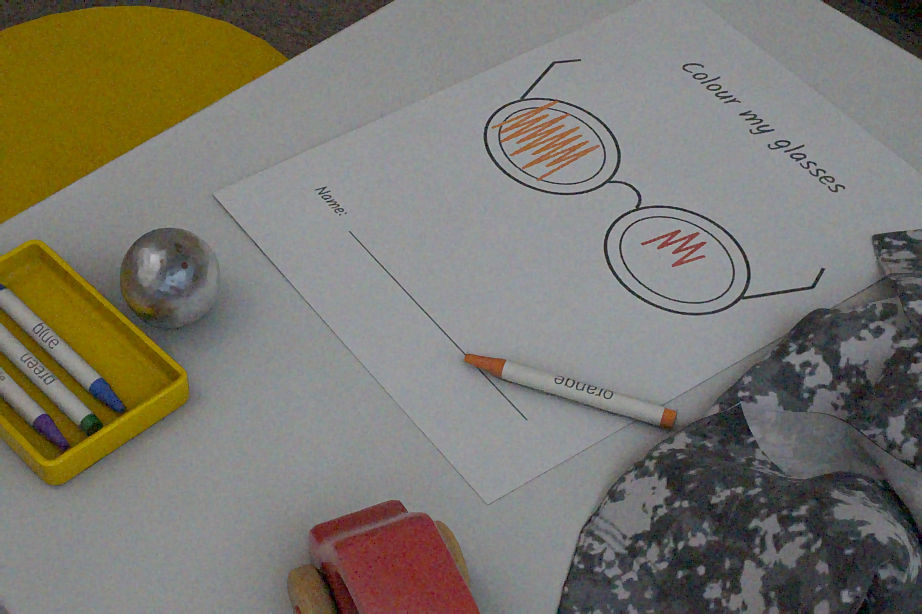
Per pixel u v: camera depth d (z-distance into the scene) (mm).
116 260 824
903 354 737
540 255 827
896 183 861
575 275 819
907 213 847
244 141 878
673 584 690
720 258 827
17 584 706
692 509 697
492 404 768
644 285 815
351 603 656
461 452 751
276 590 705
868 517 653
